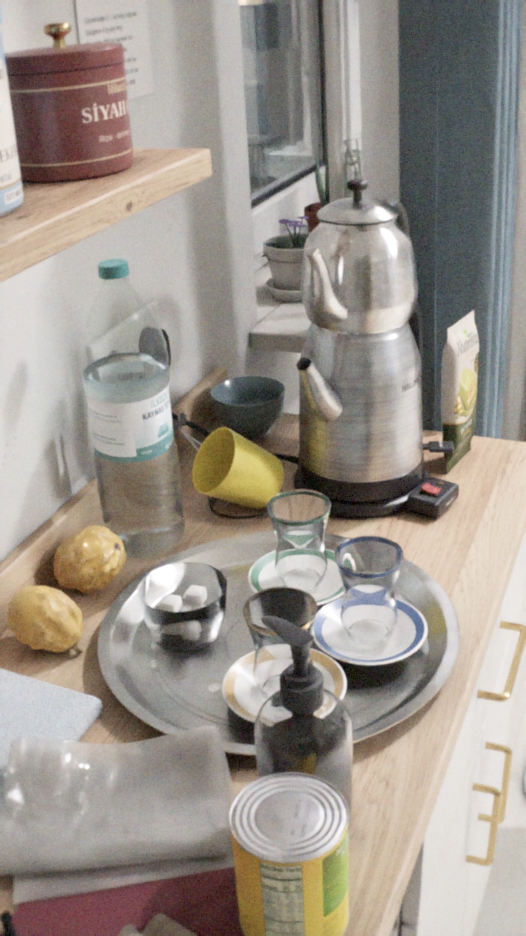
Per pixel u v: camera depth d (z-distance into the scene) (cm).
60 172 75.0
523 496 116.1
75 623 93.0
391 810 74.7
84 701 85.6
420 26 110.6
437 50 110.4
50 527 103.9
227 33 130.4
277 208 177.7
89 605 101.3
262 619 67.7
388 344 106.6
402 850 71.1
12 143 66.0
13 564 98.1
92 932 65.5
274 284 163.7
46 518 105.9
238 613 98.6
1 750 80.4
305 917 60.8
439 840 93.1
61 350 104.3
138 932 62.7
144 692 88.6
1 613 97.0
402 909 89.4
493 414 141.0
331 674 87.0
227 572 105.2
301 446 116.0
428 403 132.0
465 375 117.8
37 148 74.4
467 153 119.1
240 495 112.5
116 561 101.7
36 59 71.1
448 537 109.1
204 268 133.9
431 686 84.6
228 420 130.8
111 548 101.8
